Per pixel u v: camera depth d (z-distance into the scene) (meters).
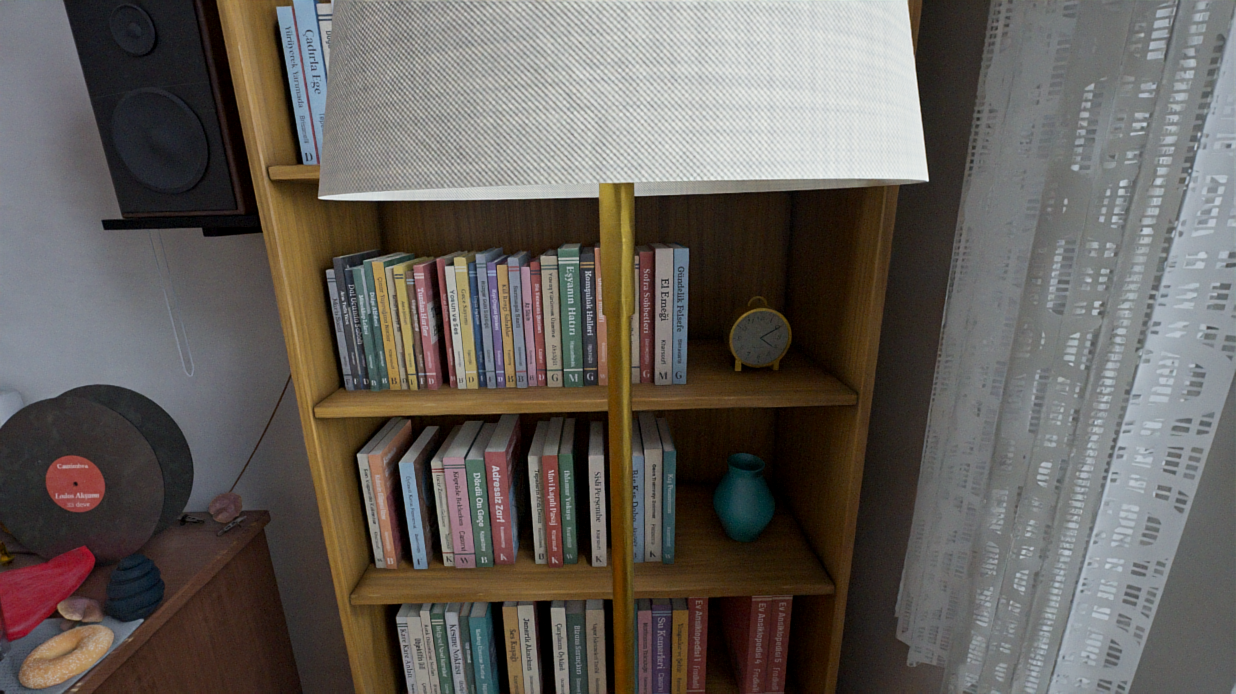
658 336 0.712
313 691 1.223
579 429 1.019
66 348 0.992
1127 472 0.334
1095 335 0.488
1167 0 0.315
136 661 0.729
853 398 0.681
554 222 0.910
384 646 0.885
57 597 0.766
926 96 0.730
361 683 0.807
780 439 0.991
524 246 0.921
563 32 0.154
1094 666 0.372
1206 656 0.403
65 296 0.964
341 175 0.200
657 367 0.724
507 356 0.726
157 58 0.639
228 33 0.561
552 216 0.907
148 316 0.974
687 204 0.902
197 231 0.932
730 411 1.008
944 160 0.695
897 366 0.819
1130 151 0.339
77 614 0.699
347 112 0.196
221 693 0.886
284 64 0.643
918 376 0.765
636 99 0.153
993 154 0.454
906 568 0.579
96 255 0.943
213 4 0.640
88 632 0.675
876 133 0.180
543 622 0.971
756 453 1.033
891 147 0.186
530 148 0.157
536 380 0.738
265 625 1.003
